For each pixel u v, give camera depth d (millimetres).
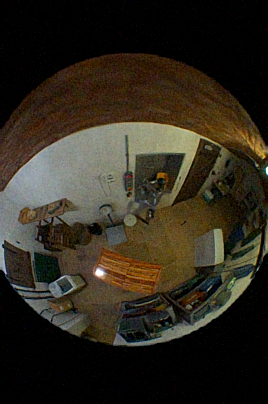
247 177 1317
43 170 703
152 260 1626
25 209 878
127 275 915
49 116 178
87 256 1661
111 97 251
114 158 986
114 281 850
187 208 2397
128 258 1073
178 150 1089
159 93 209
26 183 643
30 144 280
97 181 1170
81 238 1913
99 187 1263
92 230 1945
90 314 554
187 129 794
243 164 1383
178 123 674
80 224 1816
